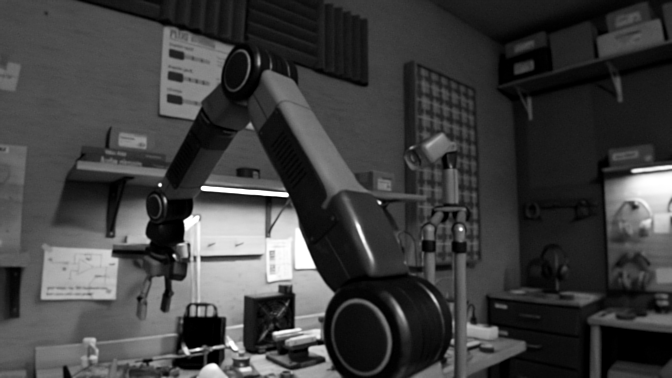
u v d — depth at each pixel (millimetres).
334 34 1683
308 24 1578
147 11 1187
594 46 2127
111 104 1131
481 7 2262
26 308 953
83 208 1064
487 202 2380
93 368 690
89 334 1043
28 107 993
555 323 1967
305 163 429
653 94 2031
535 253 2504
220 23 1349
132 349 1085
